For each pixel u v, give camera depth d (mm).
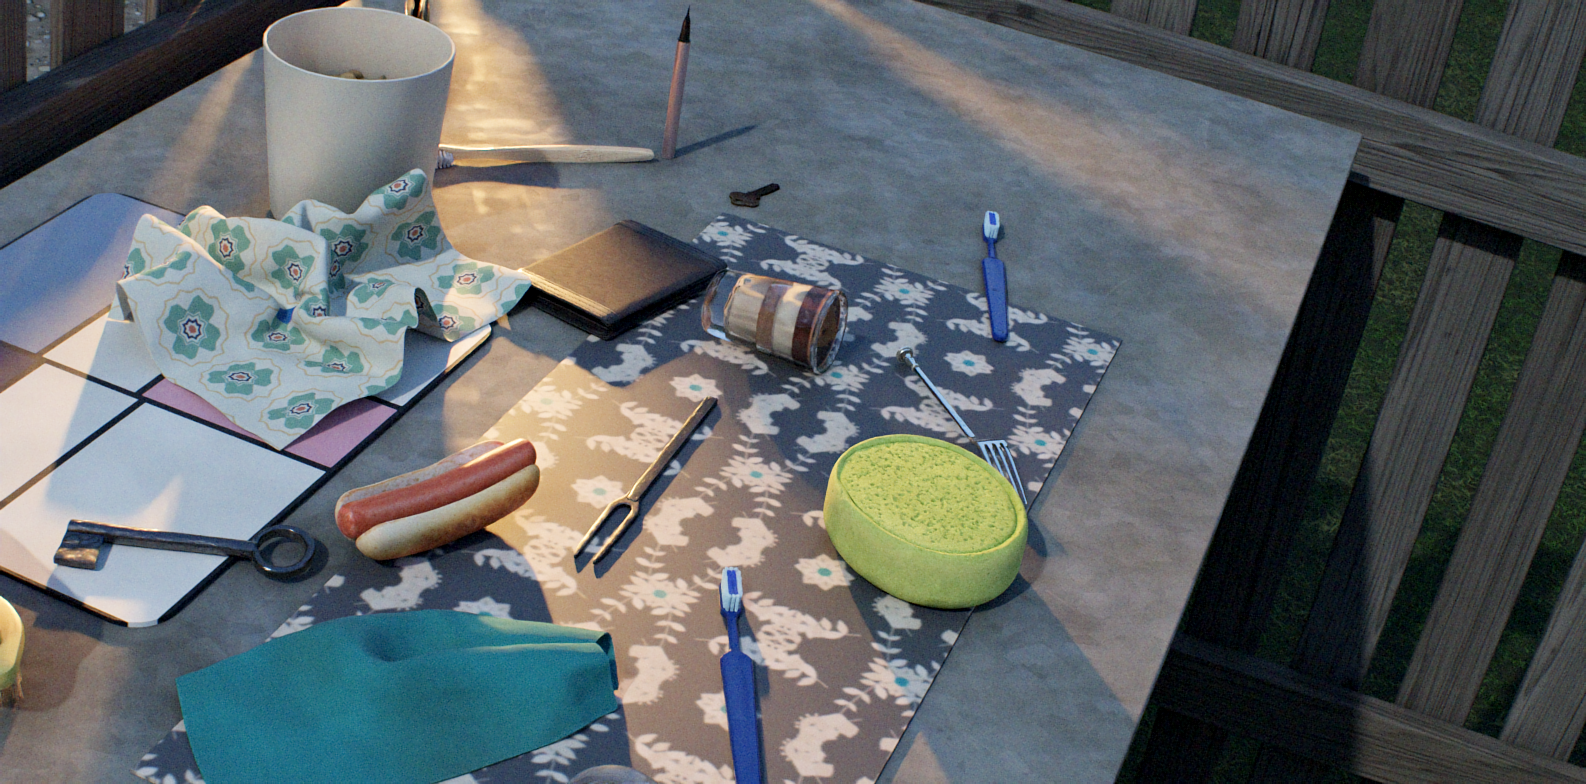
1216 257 1628
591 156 1598
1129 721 1108
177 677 1002
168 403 1224
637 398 1313
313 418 1217
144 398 1225
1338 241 2067
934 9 2018
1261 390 1451
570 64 1764
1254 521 2238
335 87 1356
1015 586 1202
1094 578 1220
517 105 1675
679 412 1306
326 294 1293
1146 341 1487
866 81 1829
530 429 1263
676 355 1366
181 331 1264
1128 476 1325
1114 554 1245
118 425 1196
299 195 1411
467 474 1149
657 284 1411
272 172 1425
